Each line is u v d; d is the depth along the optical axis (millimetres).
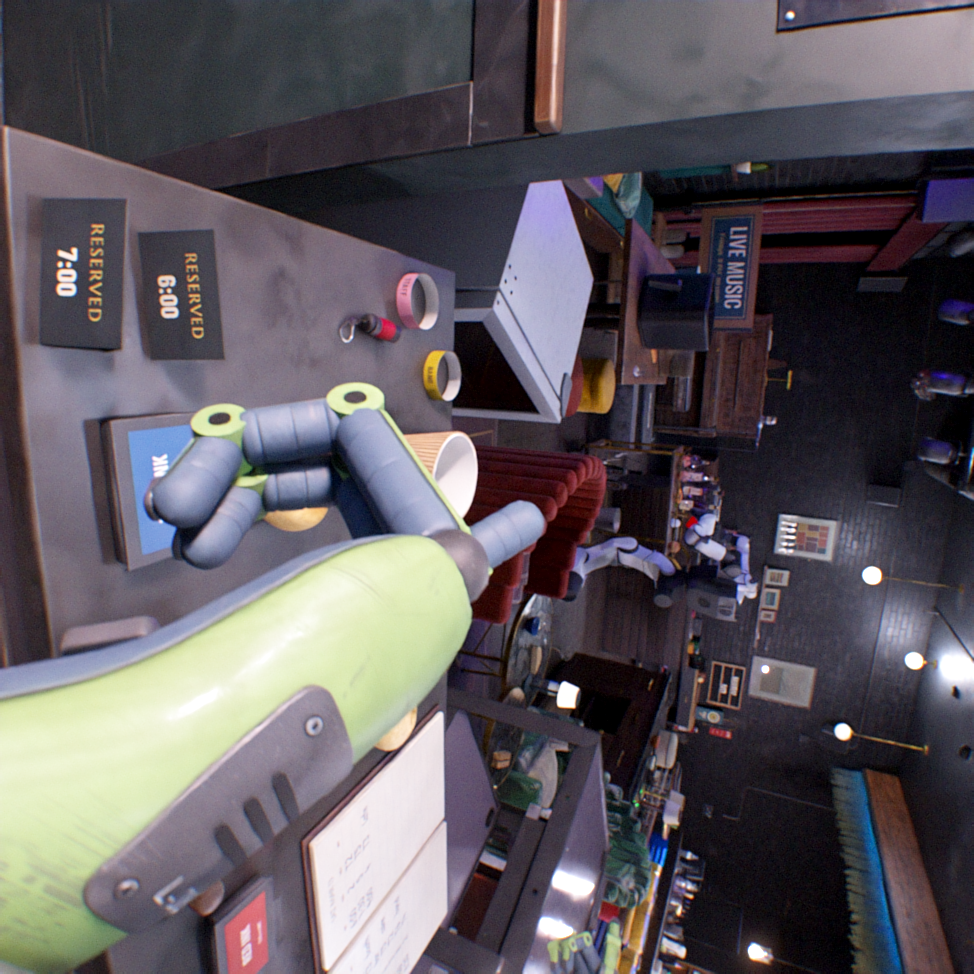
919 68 394
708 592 3400
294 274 531
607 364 3409
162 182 404
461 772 1594
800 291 6873
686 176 4225
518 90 517
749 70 442
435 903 912
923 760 6295
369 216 1292
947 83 388
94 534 388
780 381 7122
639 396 4529
